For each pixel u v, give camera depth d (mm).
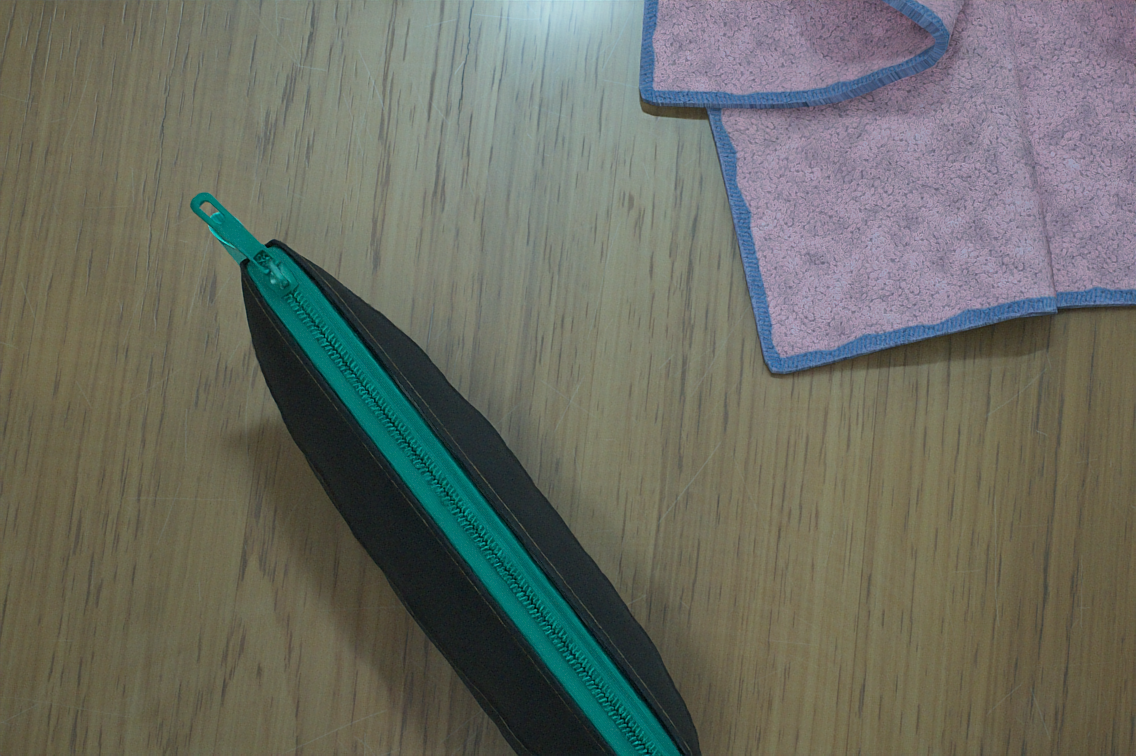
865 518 861
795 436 868
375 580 857
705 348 875
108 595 857
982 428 868
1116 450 866
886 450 866
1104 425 868
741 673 850
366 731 846
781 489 864
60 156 892
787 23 892
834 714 846
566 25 902
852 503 862
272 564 859
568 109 895
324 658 852
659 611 854
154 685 850
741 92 886
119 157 892
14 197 889
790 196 882
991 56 877
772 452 866
